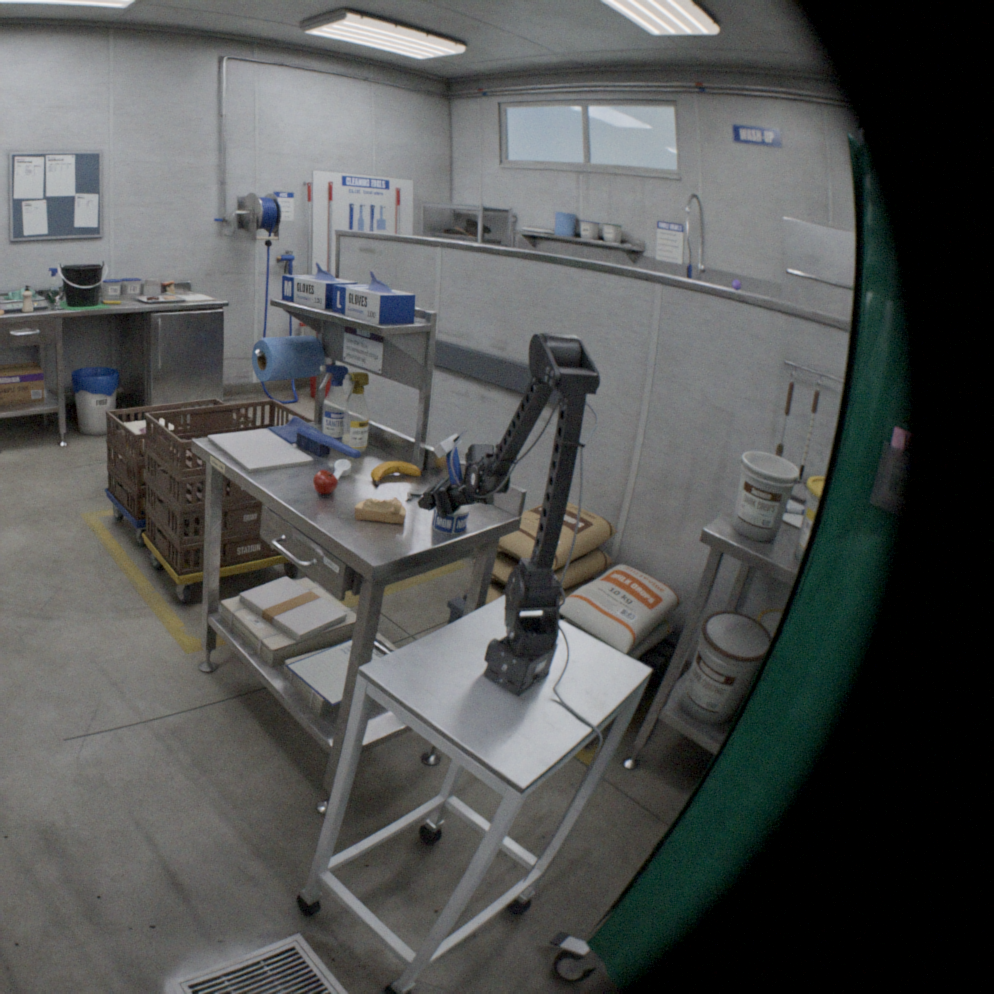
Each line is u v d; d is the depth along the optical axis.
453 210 6.134
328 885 1.206
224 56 5.054
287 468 1.926
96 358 5.299
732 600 1.609
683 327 1.865
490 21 3.776
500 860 1.349
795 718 0.547
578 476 2.400
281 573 3.028
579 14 3.156
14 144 4.662
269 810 1.679
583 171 4.685
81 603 2.804
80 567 3.103
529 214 5.351
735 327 1.648
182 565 2.690
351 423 2.001
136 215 5.135
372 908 1.284
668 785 1.405
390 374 1.941
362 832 1.555
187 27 4.813
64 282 4.596
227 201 5.378
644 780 1.468
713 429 1.773
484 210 5.761
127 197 5.073
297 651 2.003
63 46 4.589
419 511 1.620
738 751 0.640
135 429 3.348
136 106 4.913
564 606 1.880
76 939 1.240
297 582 2.340
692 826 0.686
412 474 1.836
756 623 1.360
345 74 5.434
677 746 1.556
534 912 1.135
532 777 0.774
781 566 1.100
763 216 3.133
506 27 3.832
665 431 1.981
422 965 0.919
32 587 2.921
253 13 4.350
